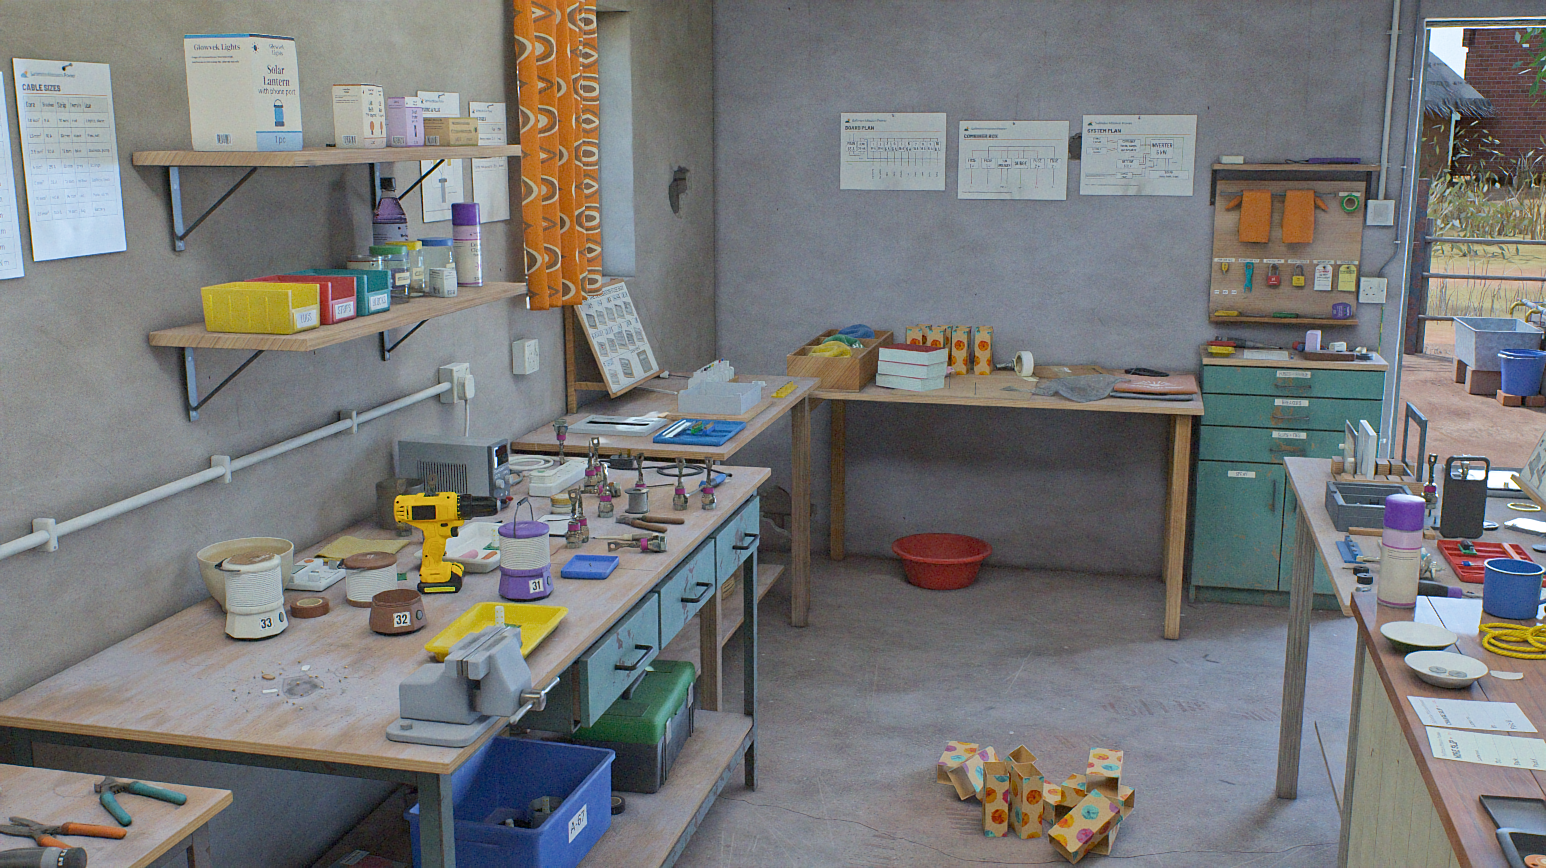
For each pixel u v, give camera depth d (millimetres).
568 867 2986
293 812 3008
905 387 5051
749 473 3643
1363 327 5291
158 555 2550
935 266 5609
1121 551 5661
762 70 5611
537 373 4130
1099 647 4881
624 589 2732
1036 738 4155
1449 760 1830
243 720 2130
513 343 3947
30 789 2022
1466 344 9632
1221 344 5261
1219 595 5337
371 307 2710
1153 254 5410
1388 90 5095
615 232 4881
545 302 3849
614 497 3408
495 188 3793
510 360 3945
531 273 3848
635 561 2907
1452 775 1788
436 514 2679
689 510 3293
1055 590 5481
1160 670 4677
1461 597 2561
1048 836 3473
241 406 2766
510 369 3949
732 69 5637
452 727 2070
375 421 3257
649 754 3333
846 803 3759
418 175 3396
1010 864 3449
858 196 5622
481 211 3719
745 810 3722
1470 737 1898
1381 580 2422
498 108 3788
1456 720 1952
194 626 2530
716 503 3354
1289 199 5186
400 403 3297
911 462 5785
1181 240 5378
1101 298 5486
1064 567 5726
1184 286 5407
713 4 5605
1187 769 3956
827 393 5028
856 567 5763
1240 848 3525
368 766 2056
